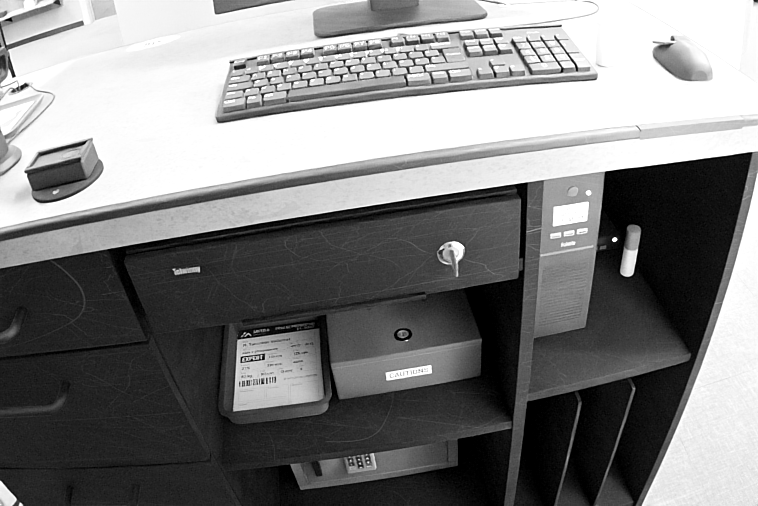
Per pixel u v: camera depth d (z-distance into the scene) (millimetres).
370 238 622
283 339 1083
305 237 612
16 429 765
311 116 668
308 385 991
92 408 749
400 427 913
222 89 774
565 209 804
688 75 665
